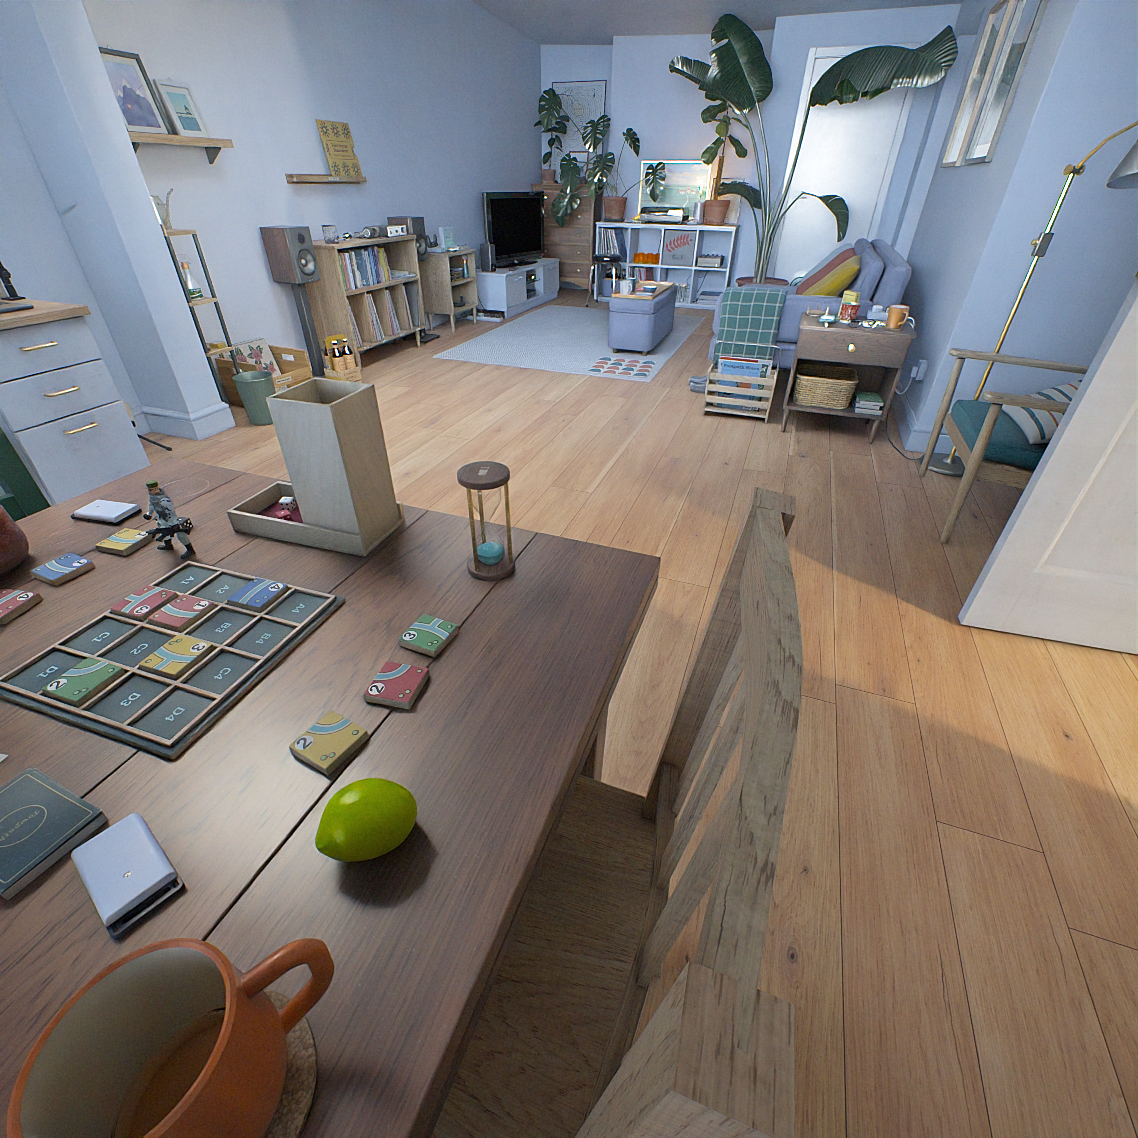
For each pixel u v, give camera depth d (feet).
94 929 1.159
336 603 2.023
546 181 20.807
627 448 9.467
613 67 18.214
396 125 13.958
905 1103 2.751
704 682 1.854
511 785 1.443
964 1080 2.824
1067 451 4.608
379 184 13.836
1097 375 4.277
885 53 12.923
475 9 15.879
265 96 10.635
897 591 6.210
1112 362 4.208
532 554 2.334
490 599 2.082
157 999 0.918
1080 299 7.767
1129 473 4.613
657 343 14.639
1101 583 5.100
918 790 4.173
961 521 7.514
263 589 2.033
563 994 1.857
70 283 8.402
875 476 8.647
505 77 17.977
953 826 3.941
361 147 13.064
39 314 6.318
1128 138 6.837
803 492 8.178
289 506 2.565
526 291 19.785
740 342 10.552
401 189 14.596
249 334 11.361
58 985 1.078
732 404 10.518
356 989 1.077
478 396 11.668
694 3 14.256
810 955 3.275
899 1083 2.812
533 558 2.310
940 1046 2.934
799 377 9.651
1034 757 4.423
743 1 13.947
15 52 6.971
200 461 8.881
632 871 2.189
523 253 19.245
